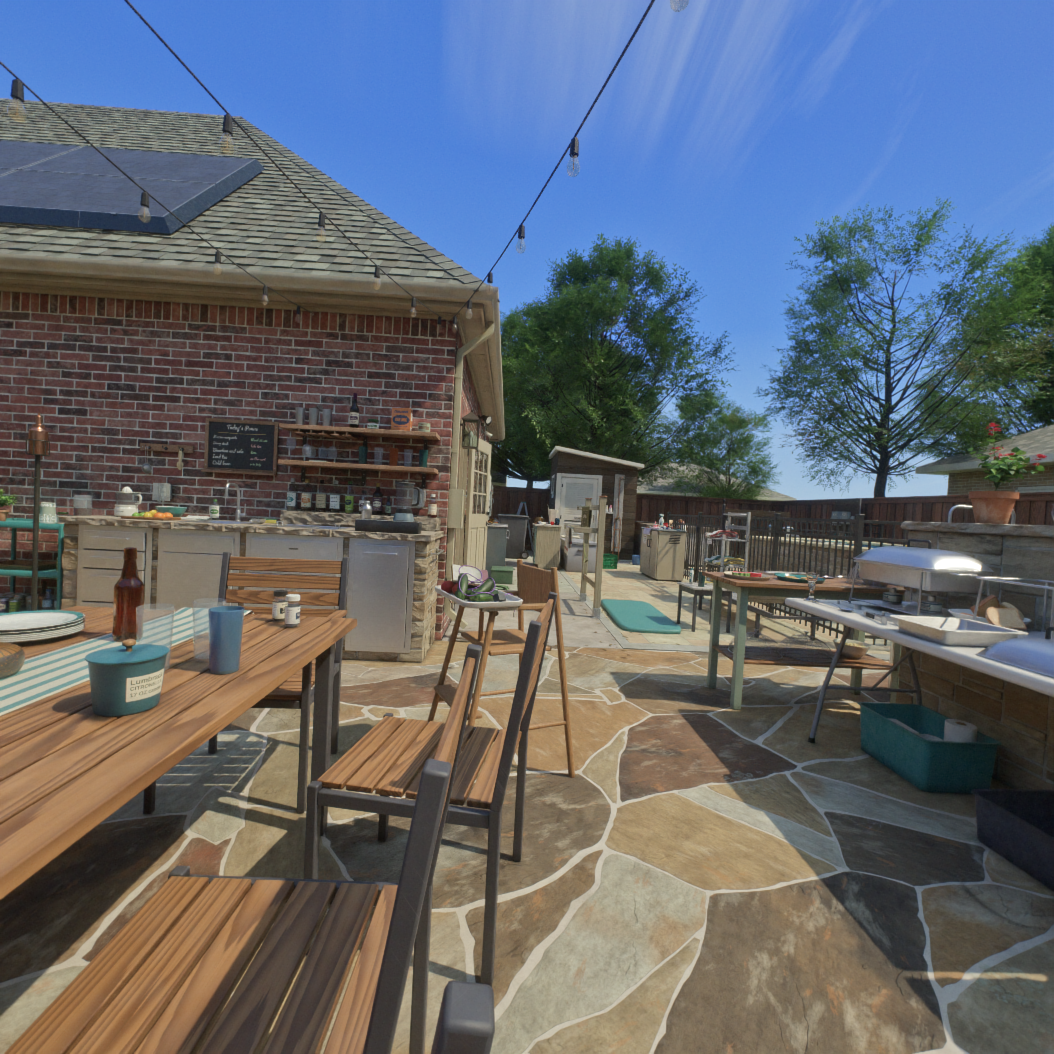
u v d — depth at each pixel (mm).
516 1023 1196
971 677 2680
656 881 1687
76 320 4381
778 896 1649
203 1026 716
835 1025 1232
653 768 2447
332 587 2447
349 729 2692
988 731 2575
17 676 1157
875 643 5353
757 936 1485
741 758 2598
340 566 2462
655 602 7201
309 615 2420
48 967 1277
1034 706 2358
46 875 1575
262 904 936
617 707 3198
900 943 1487
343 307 4420
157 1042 692
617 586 8623
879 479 14729
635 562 12558
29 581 4433
